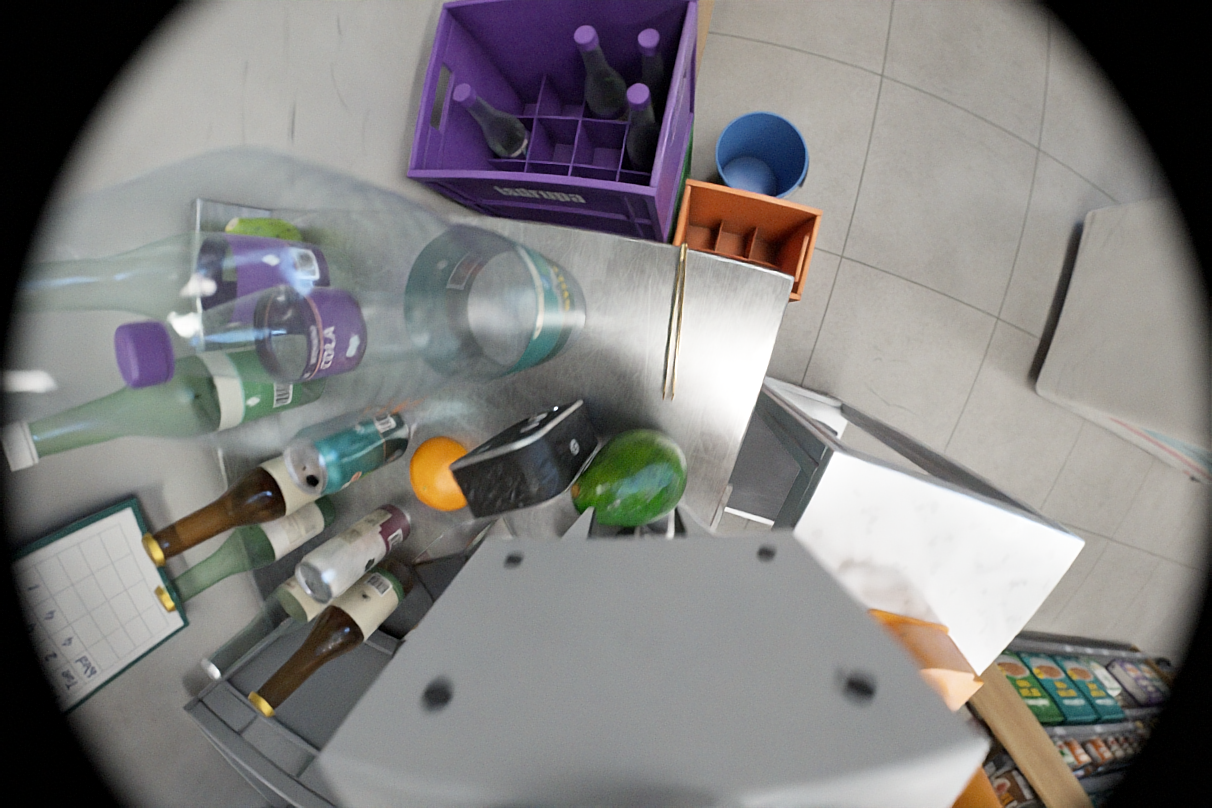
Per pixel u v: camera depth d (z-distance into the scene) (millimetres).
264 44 223
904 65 680
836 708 52
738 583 94
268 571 424
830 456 302
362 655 448
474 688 62
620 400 306
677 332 279
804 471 346
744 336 269
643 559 111
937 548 304
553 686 63
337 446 267
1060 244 716
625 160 597
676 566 105
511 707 58
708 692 60
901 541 310
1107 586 976
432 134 460
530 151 597
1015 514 276
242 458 362
